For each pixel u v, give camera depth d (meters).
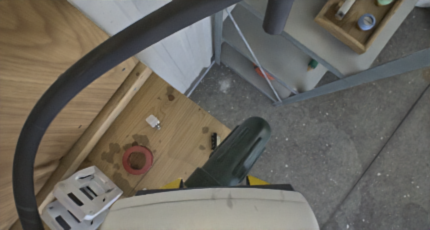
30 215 0.088
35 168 0.456
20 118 0.334
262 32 1.002
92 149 0.577
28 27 0.254
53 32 0.287
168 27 0.052
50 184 0.531
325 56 0.637
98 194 0.540
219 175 0.253
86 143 0.533
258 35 1.002
